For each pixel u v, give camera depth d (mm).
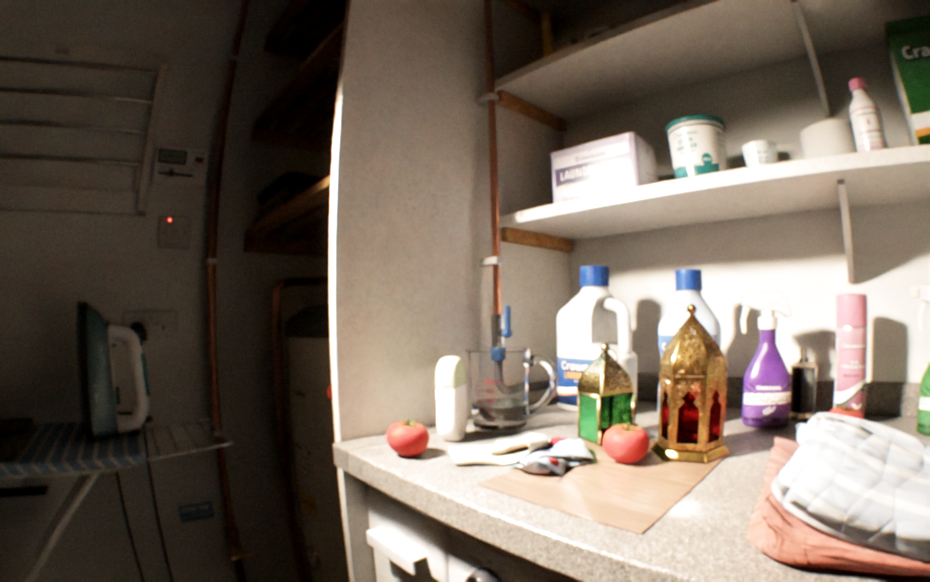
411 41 769
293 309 1250
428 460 578
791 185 545
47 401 768
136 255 942
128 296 928
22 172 713
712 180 593
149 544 910
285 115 1121
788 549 240
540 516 395
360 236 701
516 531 384
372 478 569
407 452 579
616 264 1001
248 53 1120
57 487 760
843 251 639
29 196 722
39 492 499
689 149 672
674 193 640
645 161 758
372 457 588
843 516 211
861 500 203
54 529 575
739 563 267
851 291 630
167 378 994
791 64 669
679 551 302
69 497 661
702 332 530
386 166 735
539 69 826
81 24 759
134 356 752
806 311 695
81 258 840
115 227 900
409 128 768
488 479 498
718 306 827
